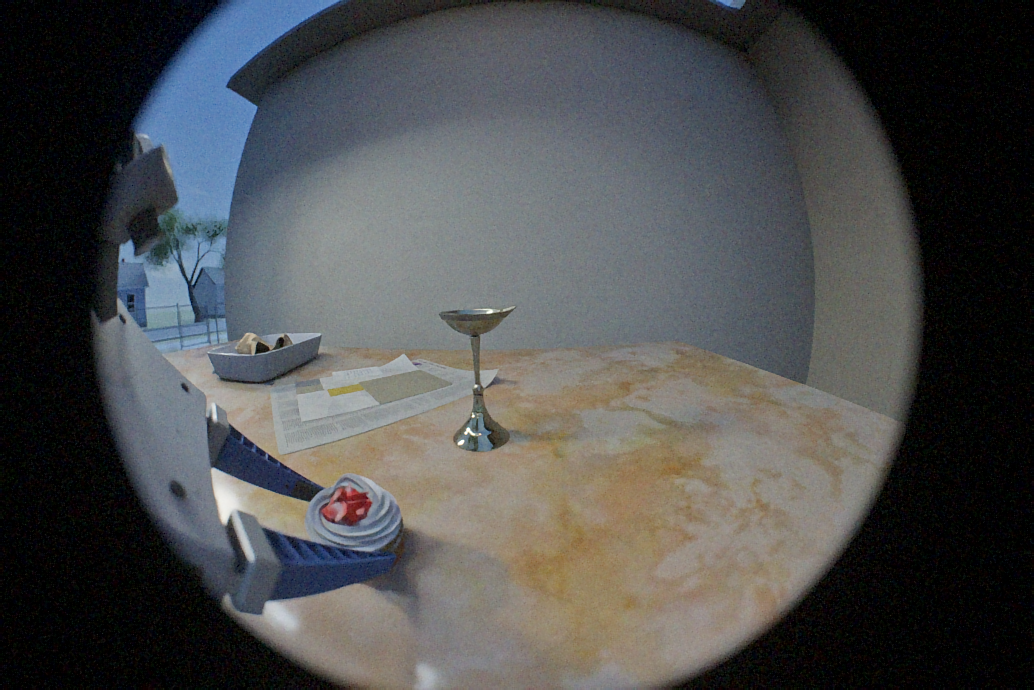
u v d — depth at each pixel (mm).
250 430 213
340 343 1060
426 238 1009
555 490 187
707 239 931
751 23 470
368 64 980
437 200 998
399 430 292
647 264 959
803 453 118
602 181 952
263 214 1066
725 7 482
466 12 925
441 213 1000
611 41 890
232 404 262
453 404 382
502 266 996
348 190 1021
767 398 252
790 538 51
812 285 877
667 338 968
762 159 867
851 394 497
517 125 960
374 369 554
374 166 1008
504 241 991
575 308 987
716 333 949
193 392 64
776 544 55
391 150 999
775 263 901
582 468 214
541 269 987
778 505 85
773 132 837
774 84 701
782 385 271
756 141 862
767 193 881
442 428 305
